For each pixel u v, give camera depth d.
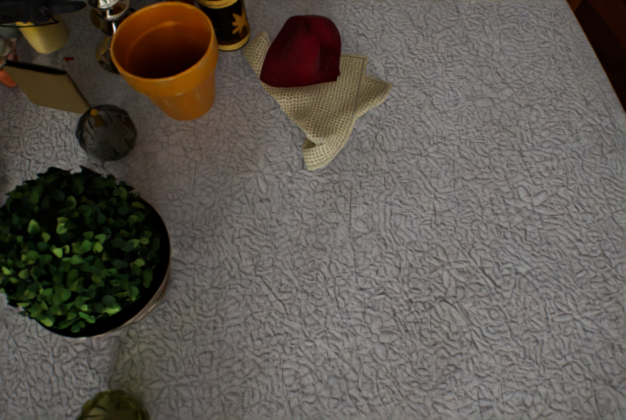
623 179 0.662
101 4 0.657
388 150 0.690
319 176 0.675
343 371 0.566
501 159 0.681
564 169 0.671
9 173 0.685
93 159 0.692
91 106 0.714
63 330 0.517
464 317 0.590
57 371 0.570
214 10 0.690
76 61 0.770
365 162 0.683
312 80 0.726
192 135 0.706
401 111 0.718
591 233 0.630
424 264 0.619
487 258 0.621
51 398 0.556
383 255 0.625
